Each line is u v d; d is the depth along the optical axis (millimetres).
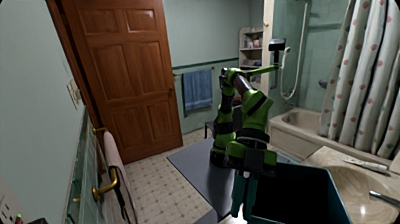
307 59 2399
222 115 788
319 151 944
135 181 2003
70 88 726
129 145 2247
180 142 2586
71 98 713
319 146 1860
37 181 264
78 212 358
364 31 1366
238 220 620
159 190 1844
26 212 214
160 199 1731
